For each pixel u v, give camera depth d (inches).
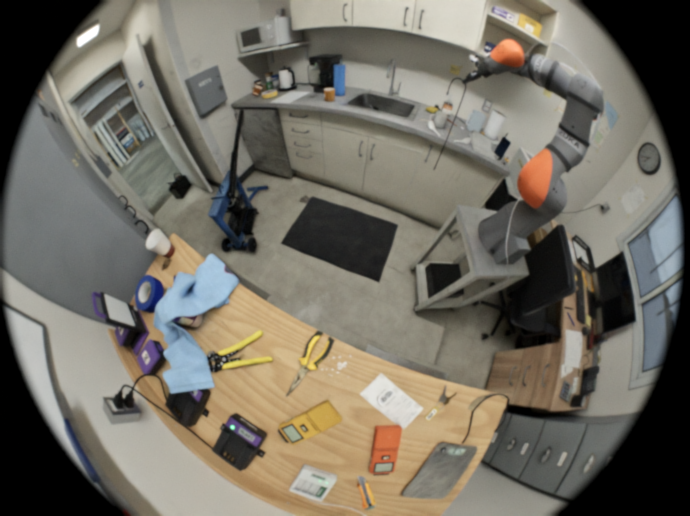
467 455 10.15
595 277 25.36
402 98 50.51
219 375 15.96
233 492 6.32
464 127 43.18
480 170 39.76
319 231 66.86
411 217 70.59
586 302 23.27
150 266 21.93
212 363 16.53
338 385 16.37
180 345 15.96
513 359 34.92
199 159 64.91
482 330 49.54
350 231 66.94
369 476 10.66
